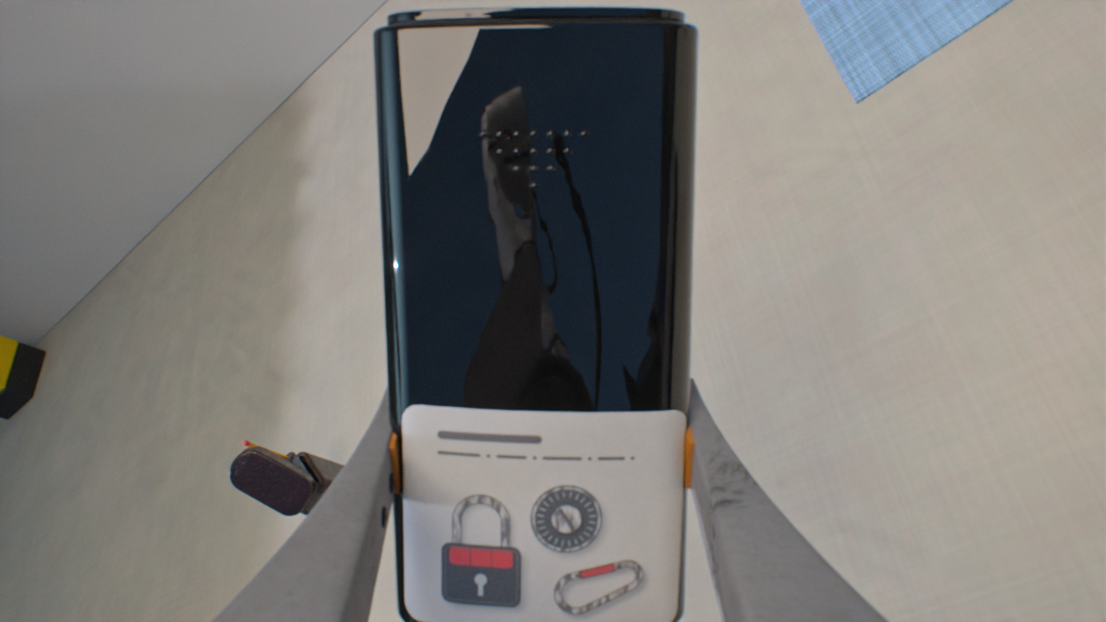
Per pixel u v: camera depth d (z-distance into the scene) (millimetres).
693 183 161
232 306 750
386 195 161
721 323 384
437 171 156
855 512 309
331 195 704
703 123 442
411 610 174
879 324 332
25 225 957
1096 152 302
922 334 319
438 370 163
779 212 386
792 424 340
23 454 978
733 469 157
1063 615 255
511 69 151
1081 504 263
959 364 305
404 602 175
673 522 170
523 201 155
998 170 324
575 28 150
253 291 733
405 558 173
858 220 357
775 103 414
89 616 698
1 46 781
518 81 152
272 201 782
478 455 165
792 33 425
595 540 167
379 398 542
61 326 1078
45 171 900
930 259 328
